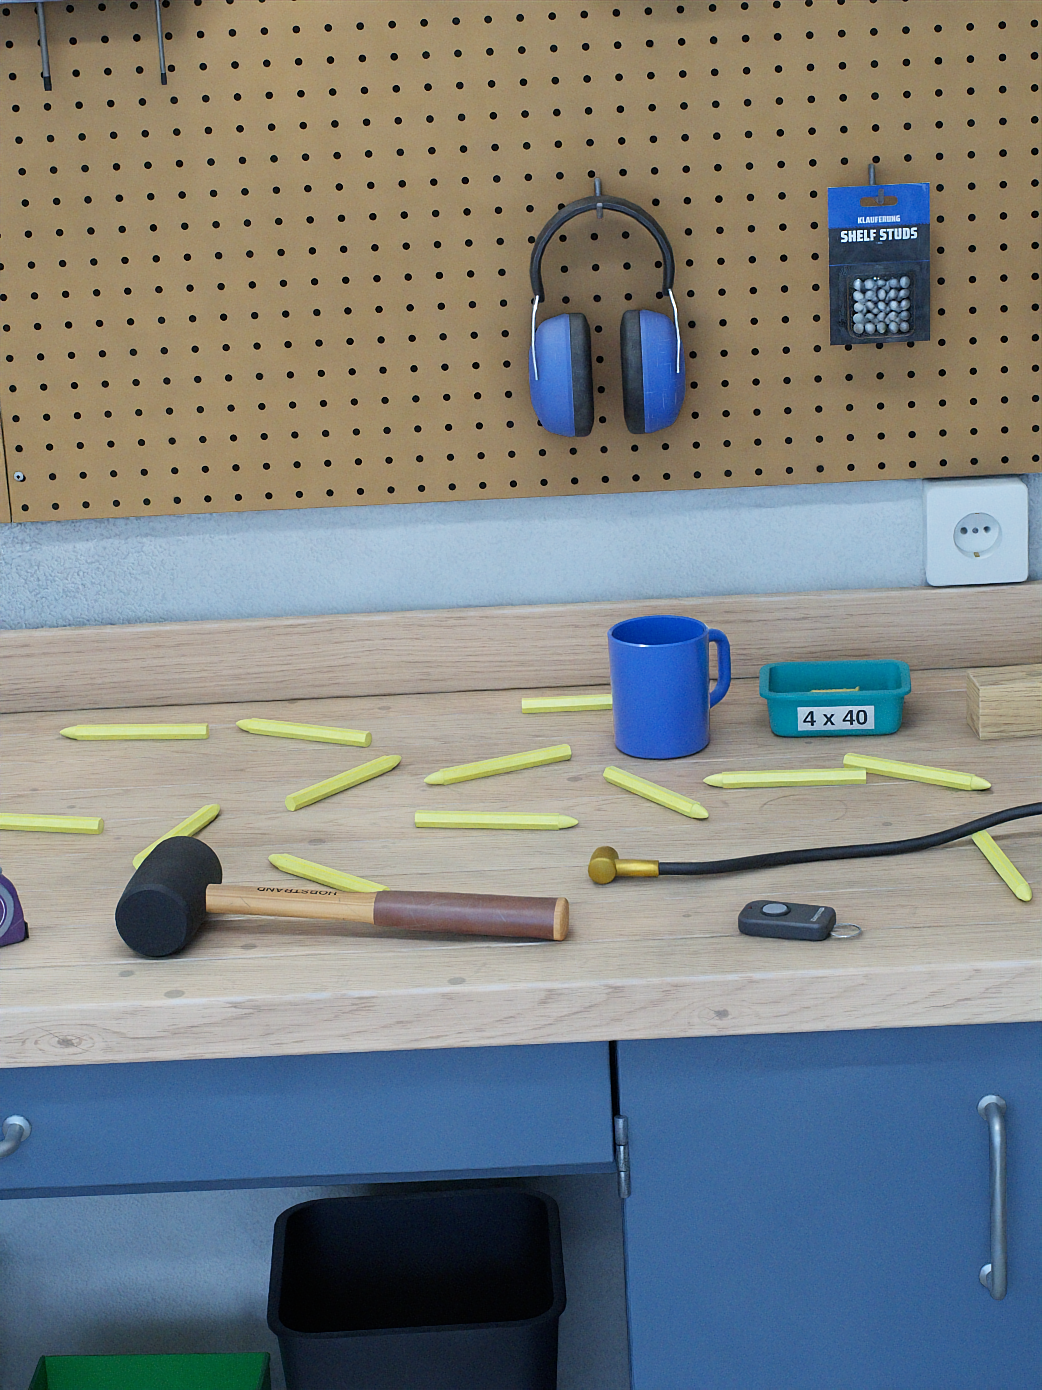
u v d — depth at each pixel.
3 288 2.746
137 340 2.760
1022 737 2.656
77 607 2.859
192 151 2.710
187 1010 2.257
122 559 2.845
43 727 2.804
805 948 2.283
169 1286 3.066
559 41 2.680
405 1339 2.665
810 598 2.804
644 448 2.786
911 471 2.791
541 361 2.682
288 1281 2.803
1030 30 2.675
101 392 2.774
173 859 2.345
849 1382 2.363
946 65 2.684
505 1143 2.305
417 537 2.837
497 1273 2.894
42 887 2.462
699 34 2.677
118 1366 2.949
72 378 2.770
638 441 2.784
